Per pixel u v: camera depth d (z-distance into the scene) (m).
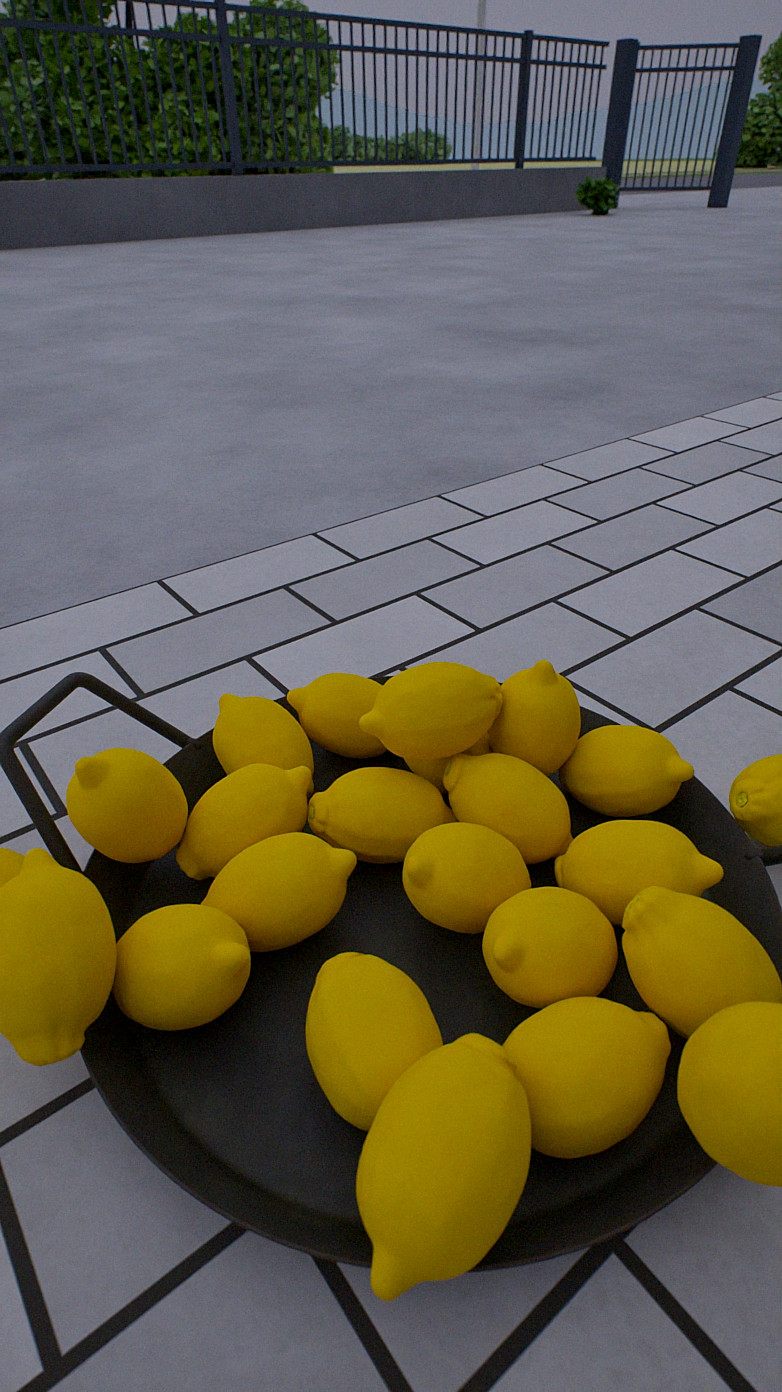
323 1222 0.315
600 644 0.703
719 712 0.615
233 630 0.732
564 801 0.468
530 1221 0.319
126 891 0.459
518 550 0.873
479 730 0.465
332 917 0.417
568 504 0.987
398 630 0.728
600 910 0.420
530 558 0.856
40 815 0.435
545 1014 0.342
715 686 0.645
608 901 0.412
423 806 0.456
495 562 0.848
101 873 0.450
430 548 0.881
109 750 0.429
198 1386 0.280
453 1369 0.283
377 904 0.458
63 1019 0.331
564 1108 0.310
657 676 0.659
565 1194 0.329
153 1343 0.291
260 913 0.396
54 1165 0.343
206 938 0.362
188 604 0.776
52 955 0.330
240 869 0.406
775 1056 0.259
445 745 0.456
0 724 0.614
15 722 0.446
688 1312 0.297
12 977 0.324
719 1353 0.286
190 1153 0.333
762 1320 0.294
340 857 0.411
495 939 0.367
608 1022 0.332
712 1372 0.282
